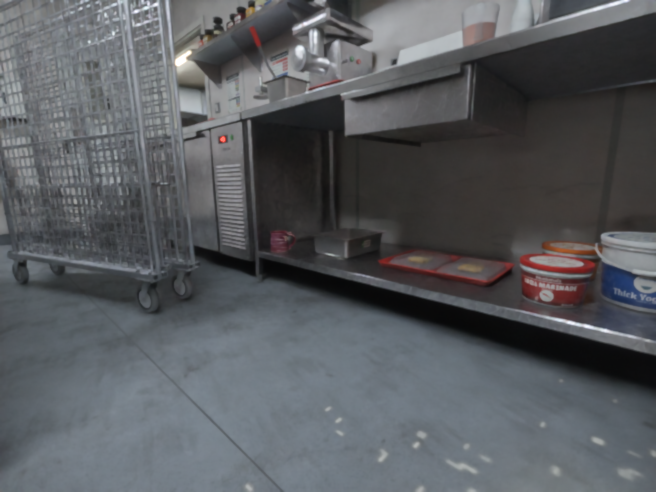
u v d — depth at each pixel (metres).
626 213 1.234
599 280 1.172
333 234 1.801
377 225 2.030
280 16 2.120
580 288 0.907
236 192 1.815
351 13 1.931
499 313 0.955
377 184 1.985
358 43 1.770
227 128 1.787
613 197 1.253
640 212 1.208
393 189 1.913
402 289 1.173
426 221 1.800
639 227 1.216
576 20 0.728
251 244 1.823
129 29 1.168
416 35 1.685
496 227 1.557
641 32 0.751
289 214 1.990
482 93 0.972
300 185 2.025
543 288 0.936
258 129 1.763
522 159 1.442
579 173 1.313
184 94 7.040
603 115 1.238
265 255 1.732
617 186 1.241
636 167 1.197
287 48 2.340
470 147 1.584
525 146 1.427
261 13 2.066
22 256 1.755
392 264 1.353
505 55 0.877
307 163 2.045
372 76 1.105
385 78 1.073
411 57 1.268
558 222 1.385
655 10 0.646
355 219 2.143
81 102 1.362
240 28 2.275
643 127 1.170
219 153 1.883
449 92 0.951
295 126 1.913
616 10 0.683
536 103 1.376
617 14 0.683
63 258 1.642
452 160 1.653
